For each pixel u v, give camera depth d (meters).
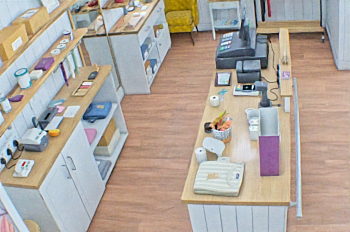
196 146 2.684
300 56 5.277
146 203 3.595
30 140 2.870
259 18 6.070
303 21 5.770
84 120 3.951
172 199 3.589
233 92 3.079
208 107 3.022
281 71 2.993
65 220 2.977
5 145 2.843
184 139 4.251
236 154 2.559
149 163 4.030
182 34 6.369
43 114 3.146
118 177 3.929
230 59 3.370
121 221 3.460
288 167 2.386
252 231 2.385
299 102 4.454
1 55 2.590
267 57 3.495
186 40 6.167
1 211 0.931
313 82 4.732
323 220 3.104
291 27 5.654
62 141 2.993
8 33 2.659
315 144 3.857
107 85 4.000
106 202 3.674
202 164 2.462
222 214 2.339
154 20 5.209
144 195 3.680
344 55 4.758
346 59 4.782
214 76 3.367
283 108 2.867
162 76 5.384
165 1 6.029
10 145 2.883
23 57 3.107
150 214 3.481
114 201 3.671
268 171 2.337
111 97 4.077
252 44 3.340
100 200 3.706
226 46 3.423
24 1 3.084
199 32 6.336
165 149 4.167
